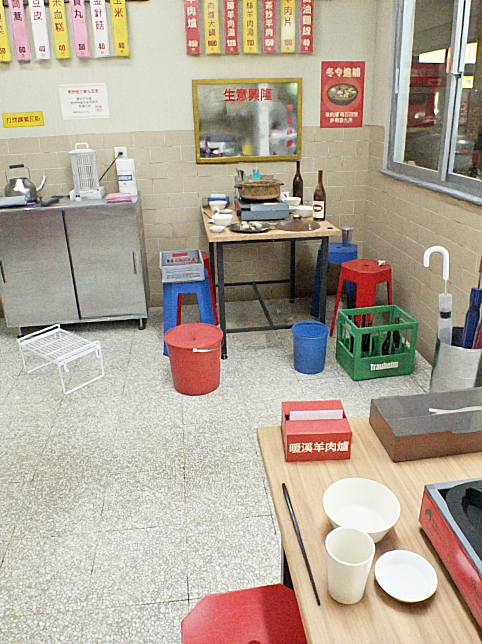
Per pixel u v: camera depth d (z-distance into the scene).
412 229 2.876
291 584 1.110
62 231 2.967
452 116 2.487
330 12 3.069
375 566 0.680
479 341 1.933
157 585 1.516
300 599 0.661
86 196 3.092
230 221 2.759
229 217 2.797
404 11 2.820
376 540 0.721
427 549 0.728
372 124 3.339
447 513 0.682
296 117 3.287
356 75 3.237
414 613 0.633
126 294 3.189
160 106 3.168
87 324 3.427
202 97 3.168
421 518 0.749
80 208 2.924
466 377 1.986
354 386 2.585
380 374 2.635
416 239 2.835
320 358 2.682
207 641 0.886
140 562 1.597
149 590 1.499
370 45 3.174
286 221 2.720
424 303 2.798
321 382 2.632
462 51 2.350
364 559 0.664
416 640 0.598
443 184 2.551
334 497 0.787
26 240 2.960
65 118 3.123
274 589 0.985
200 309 2.859
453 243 2.437
